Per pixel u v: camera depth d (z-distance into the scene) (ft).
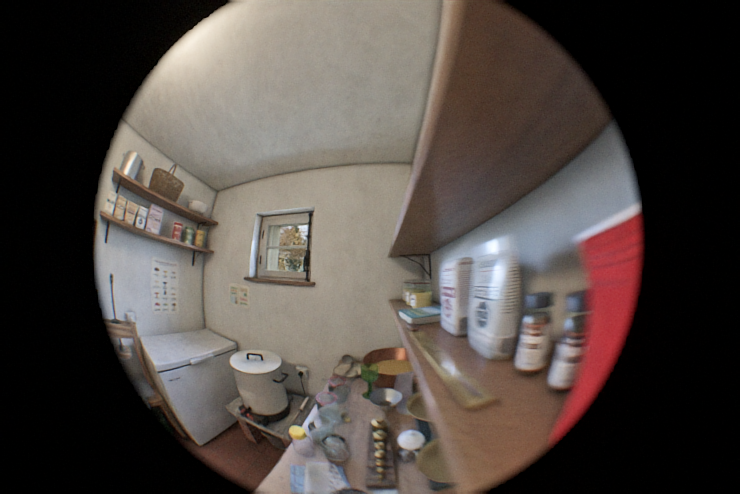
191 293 3.381
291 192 4.376
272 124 2.665
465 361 0.621
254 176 4.405
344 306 3.639
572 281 0.393
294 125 2.832
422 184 0.796
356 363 3.171
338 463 0.587
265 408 1.801
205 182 3.991
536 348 0.320
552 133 0.270
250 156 3.483
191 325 3.032
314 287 3.773
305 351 3.435
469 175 0.677
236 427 1.618
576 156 0.280
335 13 0.674
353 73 1.817
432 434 0.807
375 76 1.884
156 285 1.958
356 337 3.464
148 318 1.333
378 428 1.094
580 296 0.186
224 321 3.681
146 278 1.603
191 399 0.978
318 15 0.661
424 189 0.844
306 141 3.373
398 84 2.025
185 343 2.009
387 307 3.573
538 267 0.680
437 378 0.531
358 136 3.359
